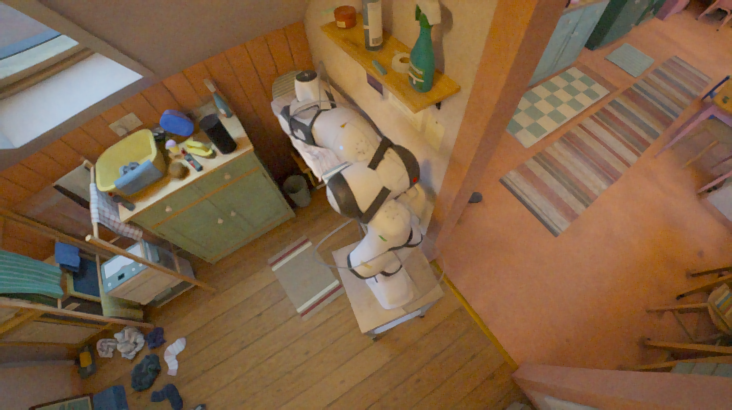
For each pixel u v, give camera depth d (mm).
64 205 1259
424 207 1432
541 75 2741
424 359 1674
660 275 1845
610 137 2496
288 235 2099
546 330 1720
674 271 1852
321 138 654
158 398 1553
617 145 2447
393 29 843
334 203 562
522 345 1686
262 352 1710
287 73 1618
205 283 1767
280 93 1529
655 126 2575
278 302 1863
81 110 994
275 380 1631
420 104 699
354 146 560
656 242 1972
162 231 1453
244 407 1555
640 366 1461
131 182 1149
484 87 648
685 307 1457
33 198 1130
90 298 1432
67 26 536
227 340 1745
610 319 1725
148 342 1700
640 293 1793
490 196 2212
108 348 1683
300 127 683
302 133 691
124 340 1696
